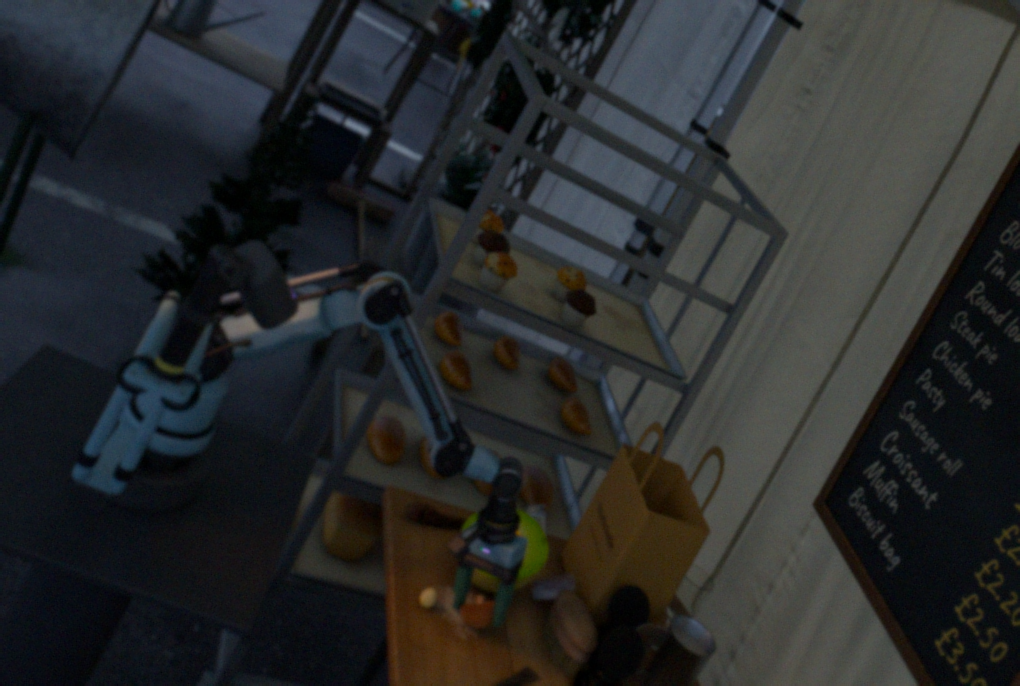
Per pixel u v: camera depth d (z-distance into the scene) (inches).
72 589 59.24
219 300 44.47
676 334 111.85
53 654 59.75
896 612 67.89
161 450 59.39
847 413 84.44
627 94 151.16
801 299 95.03
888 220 90.48
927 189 88.20
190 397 45.44
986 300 73.17
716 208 115.91
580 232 86.68
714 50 133.43
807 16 117.10
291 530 90.80
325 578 86.98
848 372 86.52
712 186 118.13
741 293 94.48
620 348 95.04
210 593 57.17
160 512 60.03
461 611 67.70
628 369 92.31
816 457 85.26
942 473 69.72
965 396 70.97
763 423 92.12
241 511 63.99
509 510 66.89
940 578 66.17
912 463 72.31
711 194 89.68
